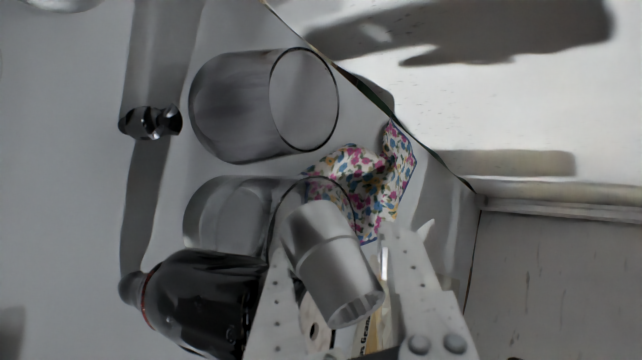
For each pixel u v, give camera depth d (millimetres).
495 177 613
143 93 275
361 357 116
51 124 236
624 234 587
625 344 547
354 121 448
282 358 120
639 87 335
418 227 564
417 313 119
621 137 409
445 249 630
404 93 455
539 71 353
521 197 669
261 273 196
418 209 562
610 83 341
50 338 240
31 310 233
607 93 353
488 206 704
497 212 716
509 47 331
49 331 240
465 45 340
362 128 460
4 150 221
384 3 309
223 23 320
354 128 449
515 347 623
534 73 357
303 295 182
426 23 321
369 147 471
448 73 394
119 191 266
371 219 430
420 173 562
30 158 230
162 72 285
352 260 153
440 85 419
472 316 682
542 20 288
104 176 259
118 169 265
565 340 589
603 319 573
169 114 231
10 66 221
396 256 157
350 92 441
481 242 713
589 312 586
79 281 250
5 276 223
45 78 233
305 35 379
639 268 562
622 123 381
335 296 146
